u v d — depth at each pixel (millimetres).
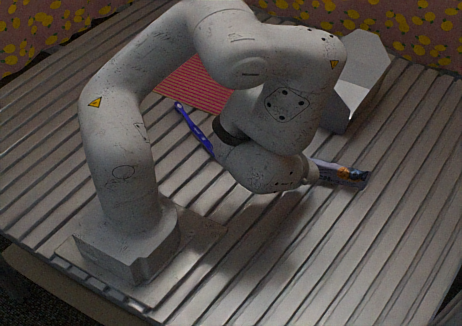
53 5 1180
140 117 708
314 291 842
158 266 822
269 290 830
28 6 1134
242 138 790
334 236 902
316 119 692
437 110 1146
